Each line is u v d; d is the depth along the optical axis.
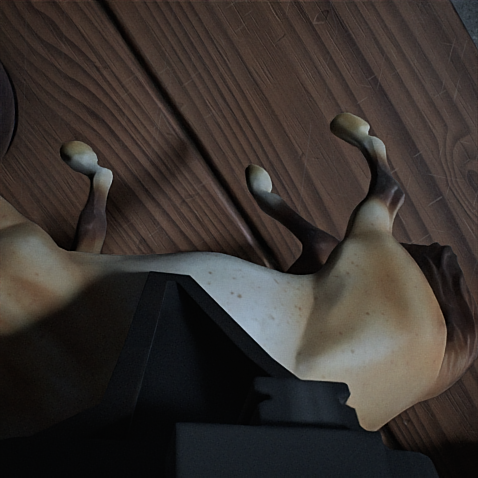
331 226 0.323
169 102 0.312
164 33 0.302
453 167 0.318
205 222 0.322
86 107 0.309
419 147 0.315
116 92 0.307
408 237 0.325
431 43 0.305
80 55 0.303
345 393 0.055
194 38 0.303
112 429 0.089
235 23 0.301
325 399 0.054
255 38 0.303
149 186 0.317
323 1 0.300
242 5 0.300
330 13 0.301
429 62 0.307
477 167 0.318
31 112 0.309
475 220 0.324
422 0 0.300
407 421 0.347
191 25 0.301
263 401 0.052
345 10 0.301
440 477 0.355
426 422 0.347
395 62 0.306
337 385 0.056
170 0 0.299
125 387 0.099
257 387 0.053
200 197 0.319
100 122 0.310
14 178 0.316
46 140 0.312
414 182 0.319
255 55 0.305
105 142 0.312
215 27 0.302
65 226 0.321
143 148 0.313
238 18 0.301
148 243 0.324
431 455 0.352
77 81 0.306
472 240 0.326
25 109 0.308
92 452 0.070
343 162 0.316
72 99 0.308
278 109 0.310
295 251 0.326
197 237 0.323
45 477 0.067
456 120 0.313
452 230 0.325
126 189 0.318
